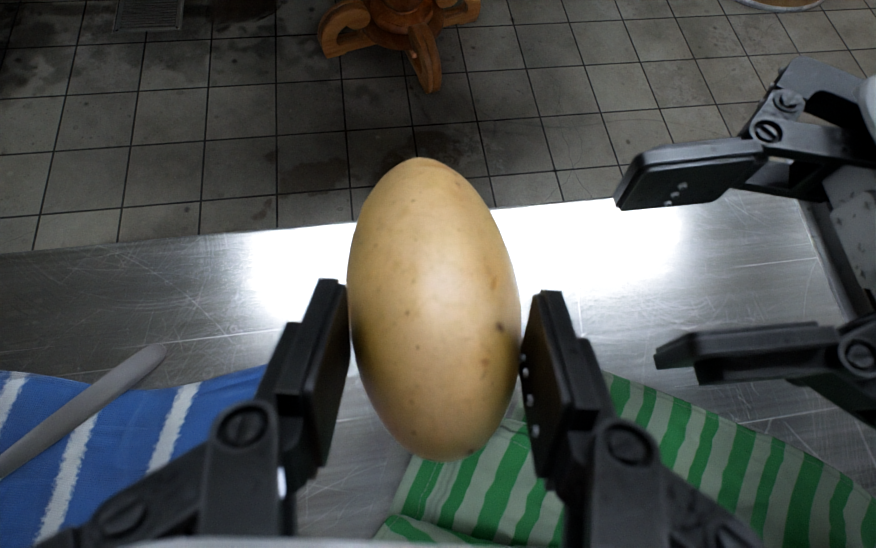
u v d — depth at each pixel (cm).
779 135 15.4
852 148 14.8
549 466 10.3
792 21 164.9
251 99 135.4
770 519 24.7
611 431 9.0
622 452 8.6
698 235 31.6
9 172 120.8
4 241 113.3
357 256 14.0
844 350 12.8
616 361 27.7
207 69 138.7
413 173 14.7
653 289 29.8
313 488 24.0
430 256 12.1
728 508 24.7
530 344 12.2
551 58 149.9
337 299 11.3
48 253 28.1
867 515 25.1
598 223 31.5
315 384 9.2
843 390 13.3
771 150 15.2
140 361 25.7
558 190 129.9
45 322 26.4
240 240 29.2
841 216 15.9
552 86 145.1
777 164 17.2
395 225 13.1
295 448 8.8
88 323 26.6
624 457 8.4
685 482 8.6
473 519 23.0
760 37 160.4
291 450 8.8
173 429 24.5
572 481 9.2
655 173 15.1
